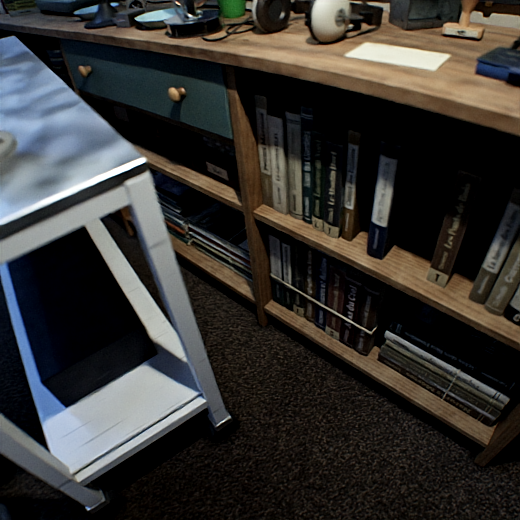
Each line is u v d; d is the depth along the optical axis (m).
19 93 0.603
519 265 0.507
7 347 1.090
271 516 0.745
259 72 0.653
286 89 0.677
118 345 0.705
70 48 0.917
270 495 0.774
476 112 0.389
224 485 0.795
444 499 0.737
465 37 0.556
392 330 0.799
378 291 0.742
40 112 0.524
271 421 0.891
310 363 0.994
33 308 0.764
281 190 0.759
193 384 0.734
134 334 0.715
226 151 0.867
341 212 0.696
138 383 0.741
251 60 0.552
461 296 0.614
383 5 0.734
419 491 0.753
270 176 0.760
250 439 0.864
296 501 0.762
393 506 0.738
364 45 0.544
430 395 0.816
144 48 0.699
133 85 0.823
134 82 0.814
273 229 0.855
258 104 0.668
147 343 0.749
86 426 0.682
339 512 0.740
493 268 0.545
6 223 0.337
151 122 1.100
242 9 0.741
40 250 0.896
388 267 0.672
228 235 1.060
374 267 0.675
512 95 0.398
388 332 0.805
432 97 0.412
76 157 0.408
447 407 0.792
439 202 0.768
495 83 0.425
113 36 0.743
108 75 0.869
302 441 0.852
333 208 0.690
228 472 0.814
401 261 0.680
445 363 0.740
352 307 0.821
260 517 0.745
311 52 0.538
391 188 0.582
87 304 0.762
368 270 0.680
